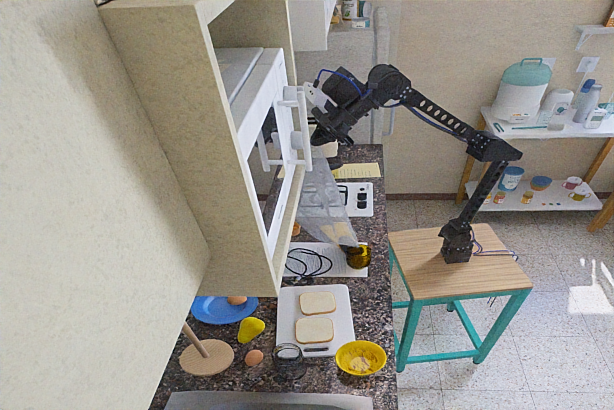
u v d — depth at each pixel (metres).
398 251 1.620
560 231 2.788
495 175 1.263
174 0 0.314
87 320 0.297
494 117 2.324
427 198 3.109
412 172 2.916
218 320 1.180
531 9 2.030
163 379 1.062
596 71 2.270
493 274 1.505
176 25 0.311
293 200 0.792
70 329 0.280
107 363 0.322
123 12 0.305
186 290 0.468
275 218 0.663
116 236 0.331
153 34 0.318
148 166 0.378
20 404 0.239
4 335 0.227
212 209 0.479
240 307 1.230
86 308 0.296
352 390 1.018
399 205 3.088
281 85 0.689
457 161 2.820
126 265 0.346
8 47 0.226
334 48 1.634
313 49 0.920
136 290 0.362
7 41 0.226
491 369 2.025
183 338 1.158
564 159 2.769
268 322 1.189
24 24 0.237
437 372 2.025
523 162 2.804
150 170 0.382
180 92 0.357
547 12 2.038
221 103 0.364
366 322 1.175
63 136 0.270
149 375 0.388
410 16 2.079
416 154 2.785
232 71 0.605
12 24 0.229
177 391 1.035
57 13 0.262
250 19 0.670
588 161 2.775
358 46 1.624
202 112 0.373
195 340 1.004
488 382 1.973
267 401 1.002
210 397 1.015
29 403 0.246
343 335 1.129
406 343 1.746
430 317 2.283
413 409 1.887
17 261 0.235
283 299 1.238
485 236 1.667
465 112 2.509
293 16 0.865
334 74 0.877
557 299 2.342
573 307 2.294
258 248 0.537
